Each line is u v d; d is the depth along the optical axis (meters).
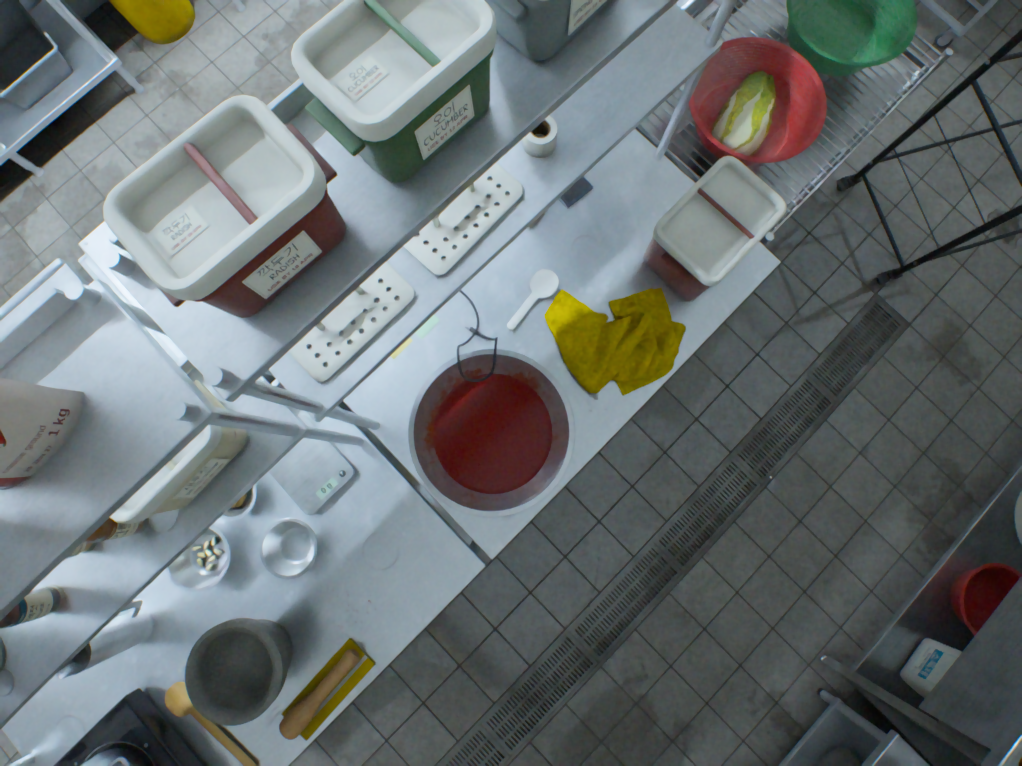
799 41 1.629
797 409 2.257
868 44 1.630
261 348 0.667
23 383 0.573
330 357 0.972
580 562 2.151
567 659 2.092
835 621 2.121
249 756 1.249
